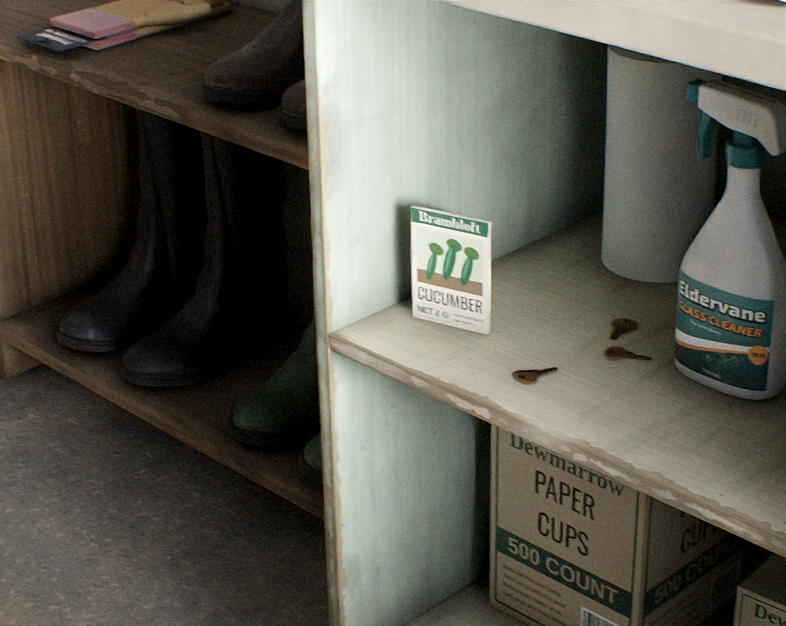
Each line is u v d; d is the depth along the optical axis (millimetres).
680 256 1669
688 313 1471
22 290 2528
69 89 2478
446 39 1583
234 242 2348
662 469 1363
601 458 1384
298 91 1877
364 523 1717
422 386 1517
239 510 2223
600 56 1761
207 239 2352
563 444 1411
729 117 1388
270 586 2068
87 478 2299
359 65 1511
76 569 2103
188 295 2509
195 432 2211
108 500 2248
